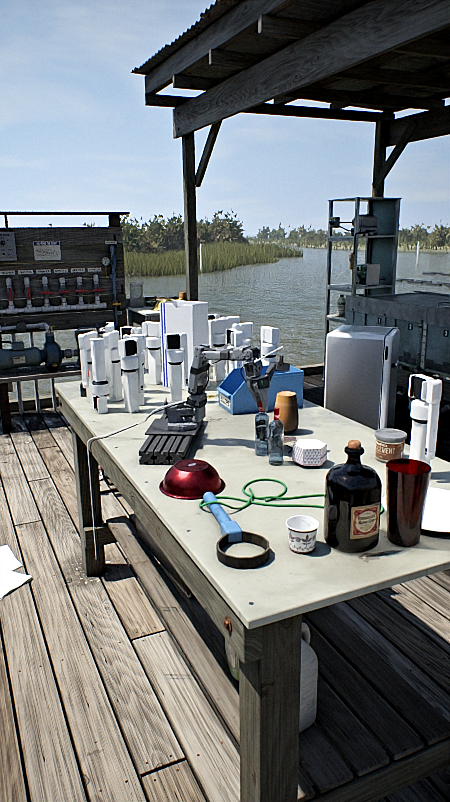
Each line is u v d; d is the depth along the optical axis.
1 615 2.423
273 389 2.103
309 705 1.494
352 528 1.144
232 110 4.239
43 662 2.153
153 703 1.957
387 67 4.705
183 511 1.357
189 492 1.422
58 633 2.308
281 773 1.153
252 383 1.651
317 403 5.351
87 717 1.905
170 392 2.380
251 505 1.382
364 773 1.404
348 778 1.384
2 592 2.560
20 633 2.311
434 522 1.285
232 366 2.240
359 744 1.467
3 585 2.613
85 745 1.801
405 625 2.325
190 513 1.347
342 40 3.076
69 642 2.256
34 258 4.892
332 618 1.944
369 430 1.892
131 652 2.196
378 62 4.293
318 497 1.419
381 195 6.105
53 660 2.162
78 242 5.004
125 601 2.502
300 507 1.369
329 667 1.726
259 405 1.664
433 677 2.055
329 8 3.600
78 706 1.950
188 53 4.233
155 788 1.659
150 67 4.863
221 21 3.734
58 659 2.166
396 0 2.708
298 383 2.132
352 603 2.466
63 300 5.022
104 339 2.184
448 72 4.534
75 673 2.096
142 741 1.812
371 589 1.071
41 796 1.641
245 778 1.198
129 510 3.326
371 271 5.680
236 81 4.136
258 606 1.008
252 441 1.807
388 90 5.108
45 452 4.236
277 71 3.657
